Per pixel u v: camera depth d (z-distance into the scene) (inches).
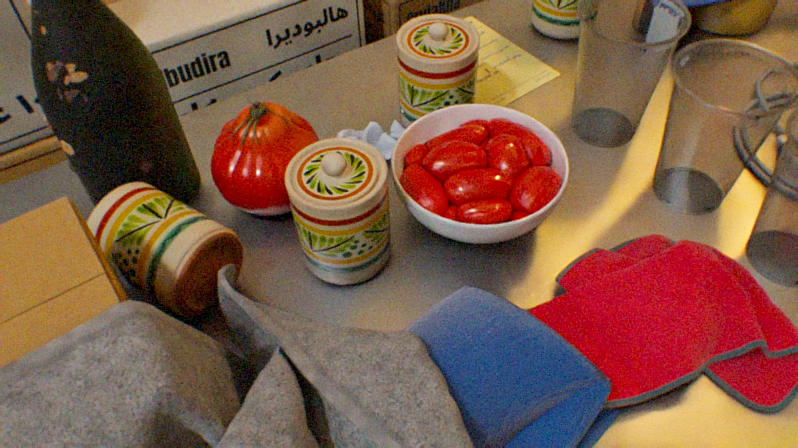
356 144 20.13
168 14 29.23
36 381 13.23
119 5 29.78
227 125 22.51
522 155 21.63
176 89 29.84
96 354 13.62
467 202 20.70
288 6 30.37
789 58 28.72
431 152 21.78
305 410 17.03
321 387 16.22
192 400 13.93
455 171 21.44
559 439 17.21
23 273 15.27
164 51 28.39
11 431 12.57
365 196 18.61
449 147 21.67
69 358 13.54
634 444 17.70
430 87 23.51
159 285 18.86
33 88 25.81
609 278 20.02
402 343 16.91
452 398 16.23
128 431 13.01
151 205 19.76
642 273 19.81
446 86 23.47
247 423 14.74
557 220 22.92
